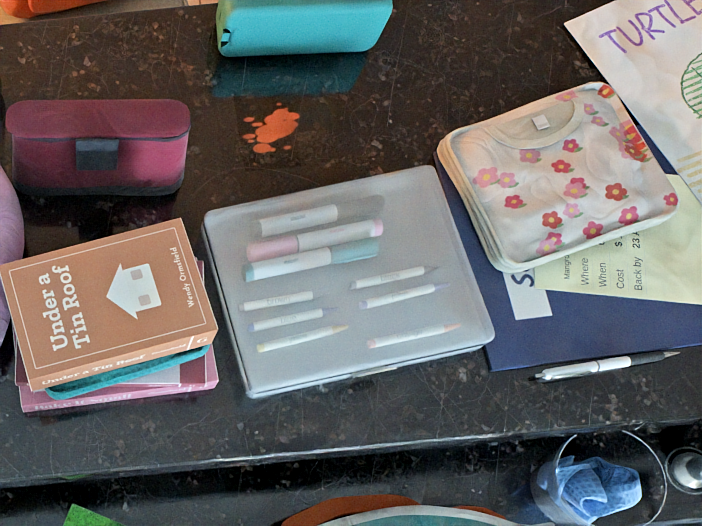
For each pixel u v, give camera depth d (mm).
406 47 773
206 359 680
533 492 820
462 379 692
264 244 706
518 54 767
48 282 633
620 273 705
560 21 774
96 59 782
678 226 714
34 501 836
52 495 837
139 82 775
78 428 694
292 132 756
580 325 696
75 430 694
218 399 696
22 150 690
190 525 825
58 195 749
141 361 650
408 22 780
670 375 687
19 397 703
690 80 748
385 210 733
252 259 710
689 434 828
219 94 768
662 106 743
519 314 700
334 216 714
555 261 710
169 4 1163
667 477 819
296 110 761
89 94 773
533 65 763
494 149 714
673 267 705
